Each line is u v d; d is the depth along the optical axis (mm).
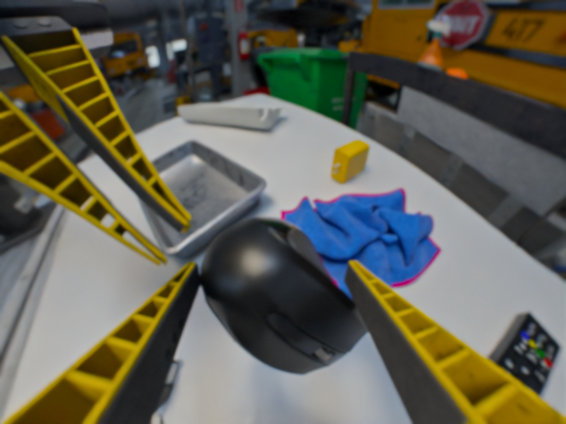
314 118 552
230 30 1724
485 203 318
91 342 122
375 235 217
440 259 208
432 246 223
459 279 181
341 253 203
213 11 2294
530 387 68
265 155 392
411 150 486
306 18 1020
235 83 2290
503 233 286
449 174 394
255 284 69
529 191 210
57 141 3851
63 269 181
